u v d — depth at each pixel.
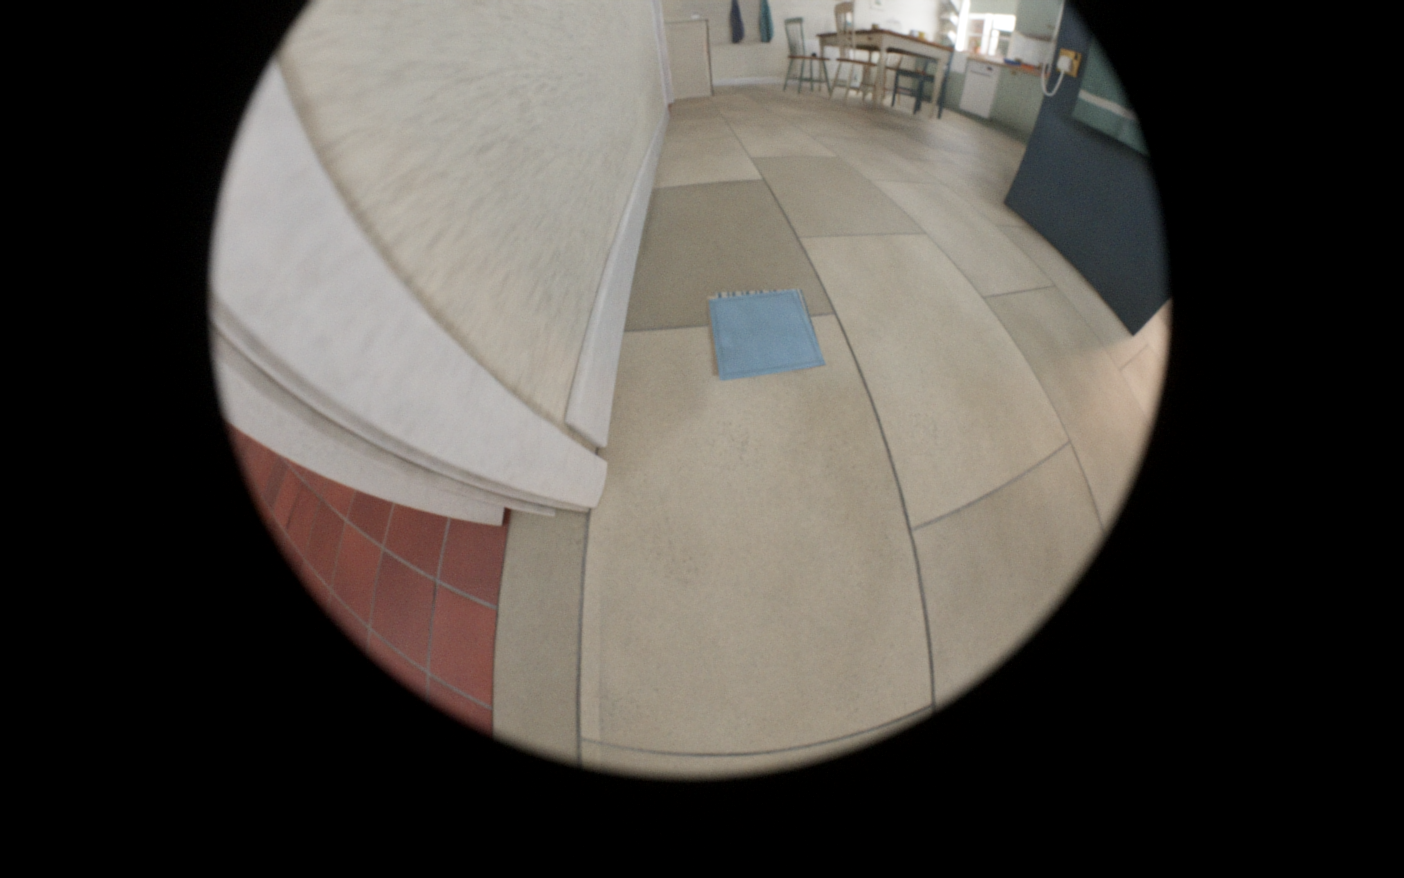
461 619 0.162
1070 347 0.299
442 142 0.135
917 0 2.300
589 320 0.377
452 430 0.122
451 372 0.127
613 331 0.435
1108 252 0.308
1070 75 0.262
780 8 2.839
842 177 0.879
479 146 0.172
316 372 0.054
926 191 0.793
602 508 0.291
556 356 0.285
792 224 0.681
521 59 0.208
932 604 0.145
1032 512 0.162
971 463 0.247
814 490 0.282
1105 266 0.324
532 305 0.250
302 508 0.184
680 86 2.661
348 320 0.070
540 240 0.270
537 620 0.183
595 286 0.419
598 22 0.418
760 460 0.319
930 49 1.473
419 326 0.109
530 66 0.226
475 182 0.172
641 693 0.127
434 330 0.119
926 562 0.184
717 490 0.299
